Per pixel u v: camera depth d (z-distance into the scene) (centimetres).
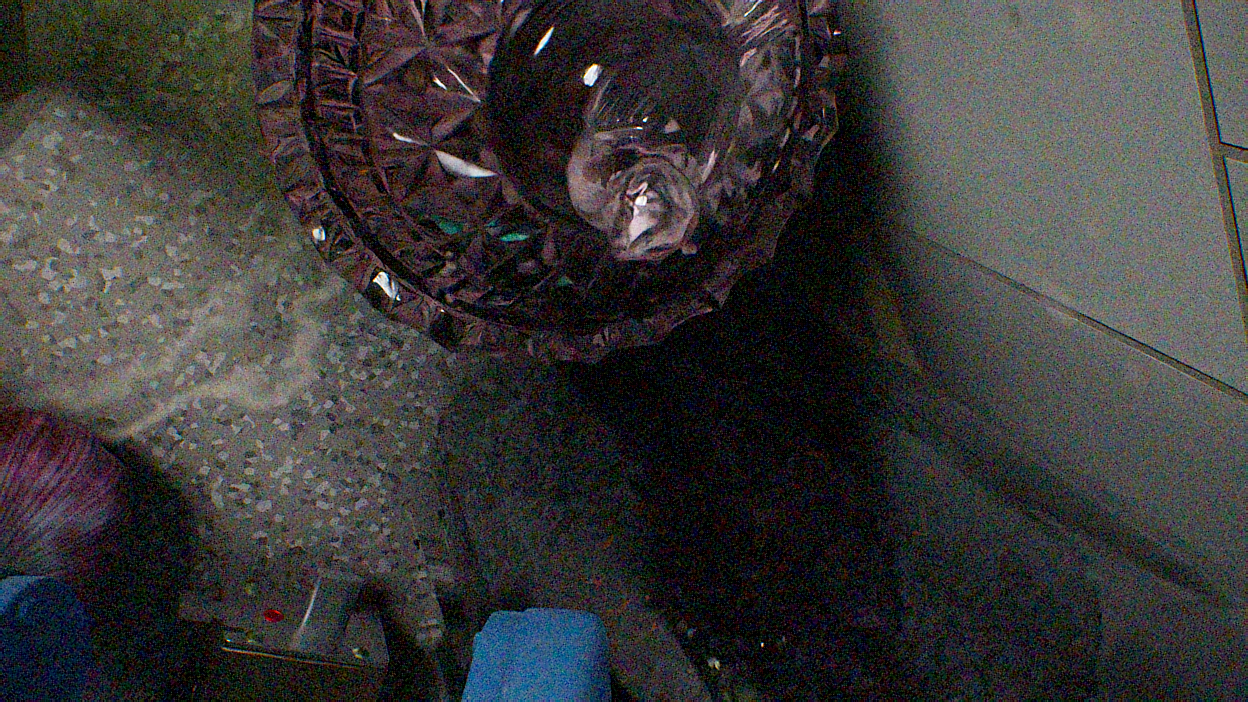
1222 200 17.7
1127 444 25.1
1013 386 29.2
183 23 25.5
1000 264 26.0
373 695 30.0
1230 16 15.5
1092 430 26.4
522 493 24.0
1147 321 21.6
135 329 27.6
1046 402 27.8
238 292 28.0
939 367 33.4
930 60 23.8
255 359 28.8
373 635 30.8
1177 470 23.7
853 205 32.2
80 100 25.4
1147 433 24.0
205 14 25.6
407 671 33.7
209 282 27.7
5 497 24.4
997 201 24.5
